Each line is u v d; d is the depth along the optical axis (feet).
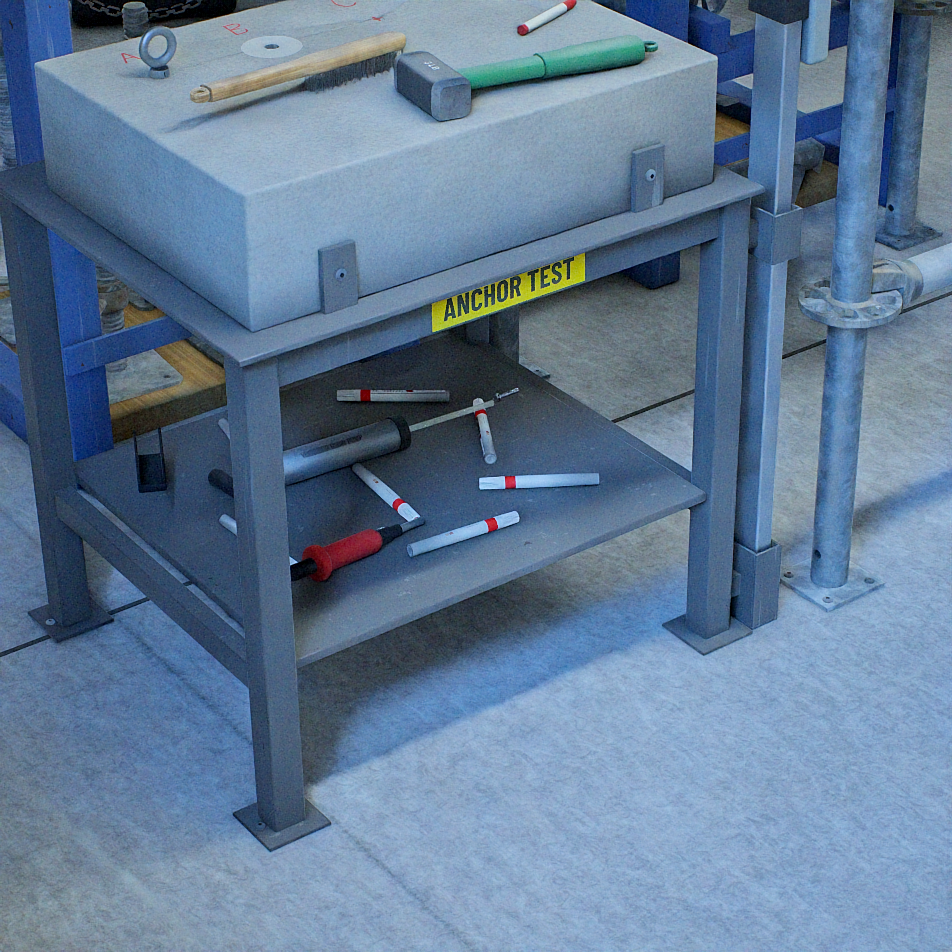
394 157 7.890
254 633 8.333
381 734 9.255
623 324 12.167
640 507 9.328
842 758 9.093
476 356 10.409
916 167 12.798
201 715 9.374
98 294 11.190
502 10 8.999
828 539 9.933
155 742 9.229
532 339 12.039
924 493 10.730
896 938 8.233
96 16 15.889
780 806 8.852
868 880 8.492
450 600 8.816
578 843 8.684
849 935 8.248
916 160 12.773
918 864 8.563
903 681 9.512
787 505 10.656
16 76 9.959
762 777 9.000
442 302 8.177
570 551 9.092
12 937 8.290
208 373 11.510
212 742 9.225
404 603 8.777
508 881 8.510
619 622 9.888
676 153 8.647
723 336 9.052
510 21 8.897
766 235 8.956
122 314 11.331
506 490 9.449
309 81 8.410
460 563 9.002
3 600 10.082
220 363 11.565
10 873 8.580
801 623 9.866
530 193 8.310
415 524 9.177
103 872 8.578
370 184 7.877
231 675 9.601
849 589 10.041
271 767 8.583
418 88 8.125
